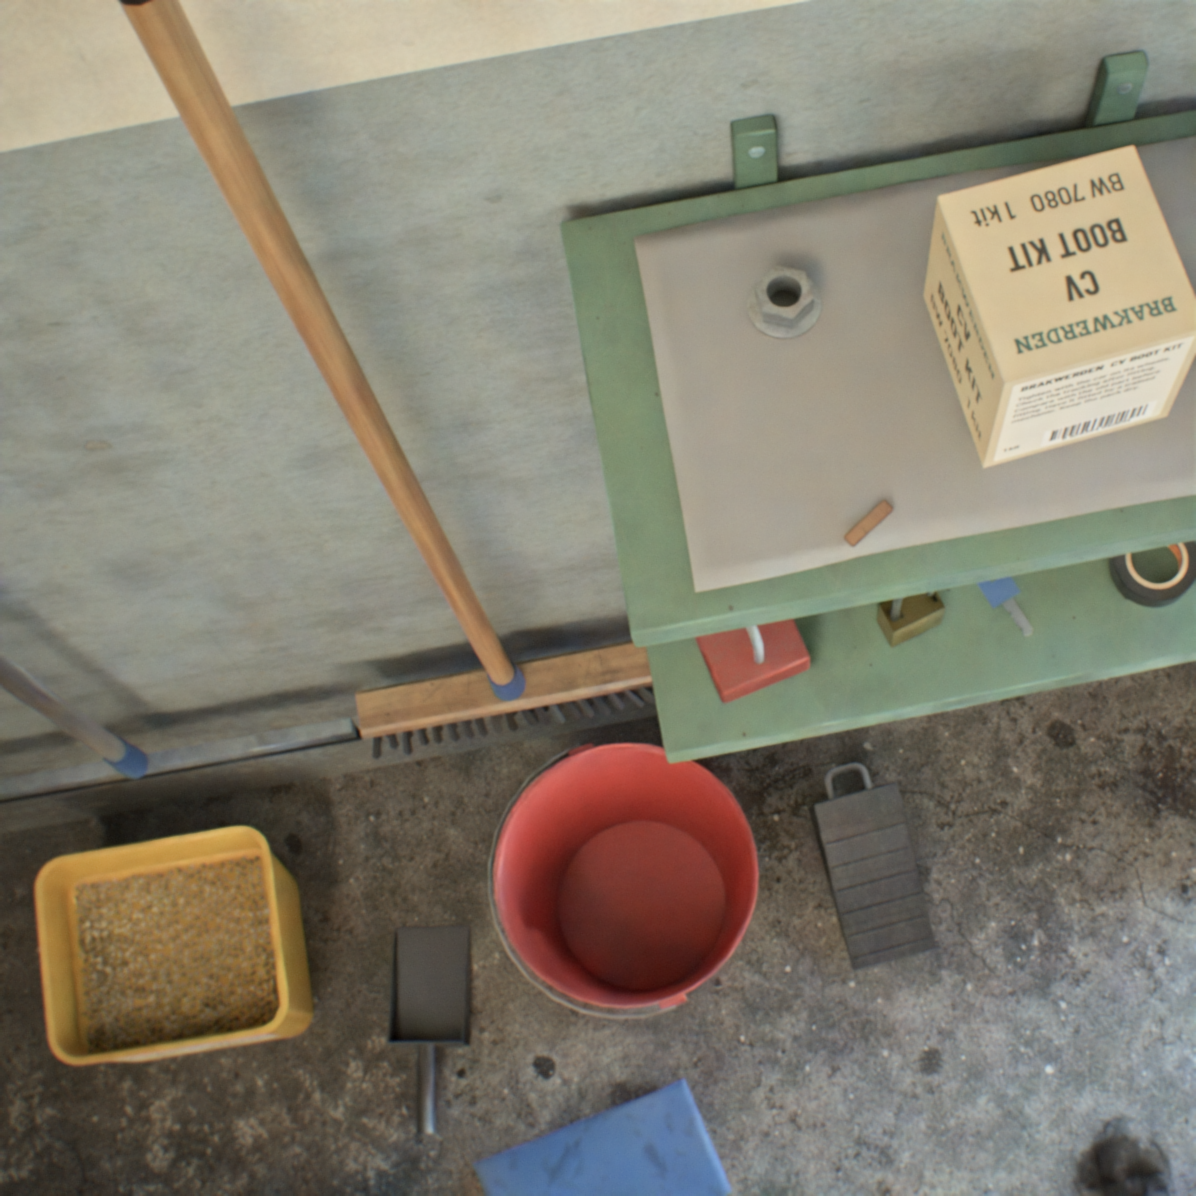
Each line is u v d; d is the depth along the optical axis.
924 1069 2.286
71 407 1.343
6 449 1.385
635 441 1.153
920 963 2.330
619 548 1.130
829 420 1.152
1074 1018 2.304
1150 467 1.137
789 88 1.138
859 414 1.153
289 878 2.325
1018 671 1.424
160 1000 2.213
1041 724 2.431
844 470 1.141
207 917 2.252
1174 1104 2.263
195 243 1.171
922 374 1.161
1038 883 2.360
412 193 1.167
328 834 2.403
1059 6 1.108
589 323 1.180
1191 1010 2.302
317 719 2.182
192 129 0.946
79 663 1.853
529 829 2.214
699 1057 2.298
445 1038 2.310
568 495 1.680
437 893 2.375
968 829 2.386
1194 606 1.438
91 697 1.958
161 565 1.654
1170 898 2.349
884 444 1.146
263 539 1.642
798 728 1.414
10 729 2.011
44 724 2.015
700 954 2.337
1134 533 1.125
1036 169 1.207
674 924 2.350
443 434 1.509
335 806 2.416
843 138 1.204
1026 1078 2.279
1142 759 2.411
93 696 1.957
